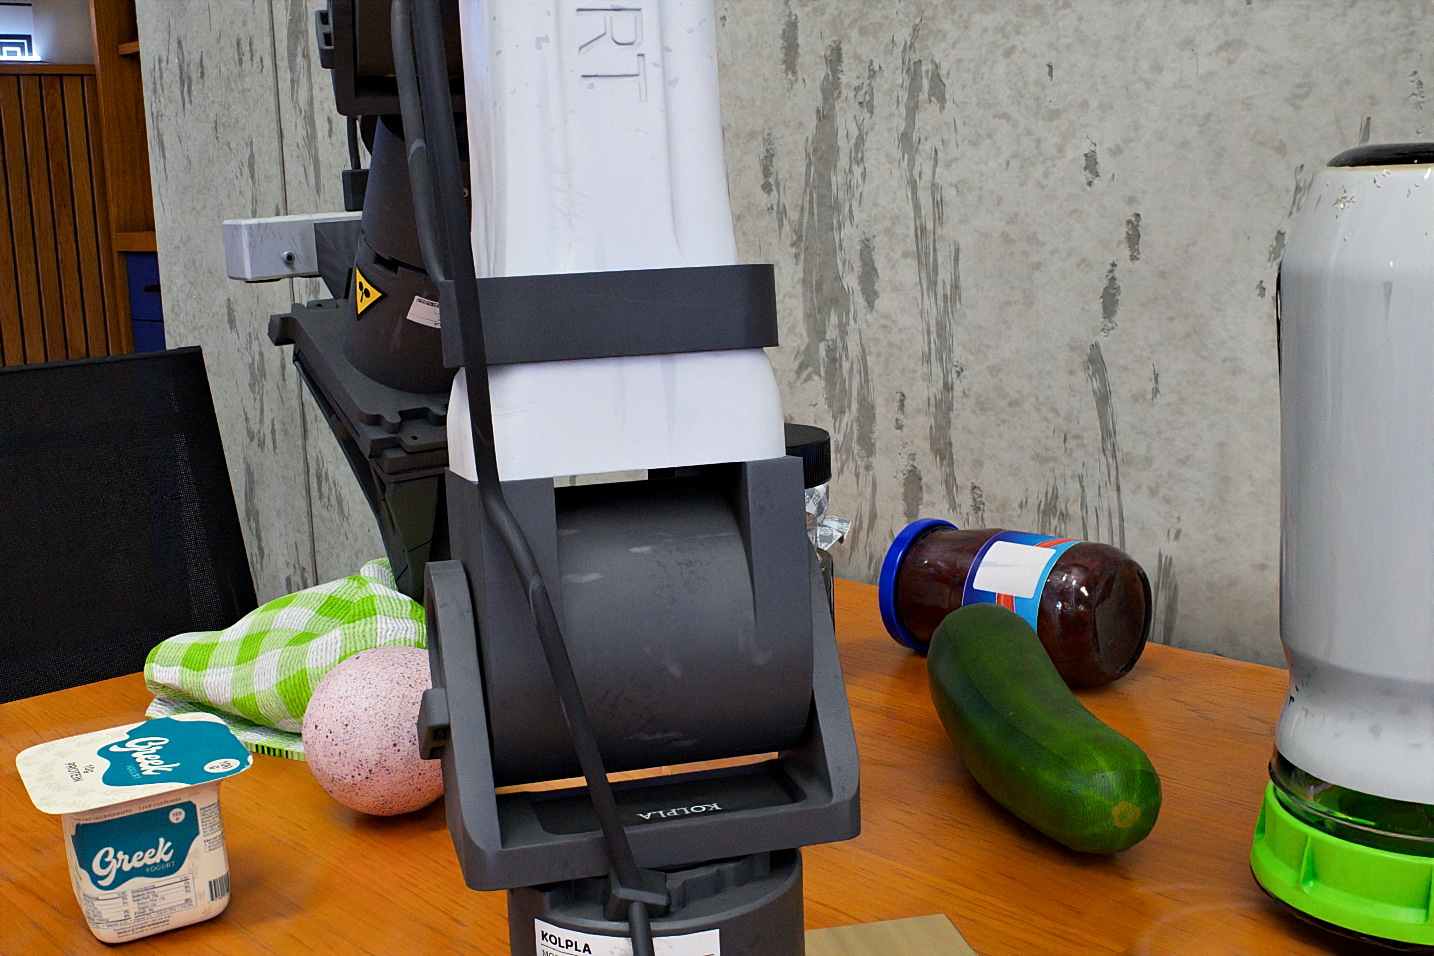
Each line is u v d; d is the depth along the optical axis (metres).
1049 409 0.797
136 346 3.599
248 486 1.439
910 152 0.837
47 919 0.505
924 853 0.533
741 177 0.930
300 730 0.652
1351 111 0.664
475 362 0.296
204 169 1.412
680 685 0.329
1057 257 0.781
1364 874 0.438
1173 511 0.755
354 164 0.710
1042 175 0.780
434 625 0.357
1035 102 0.776
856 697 0.695
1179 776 0.591
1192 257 0.728
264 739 0.657
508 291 0.316
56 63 3.491
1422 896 0.431
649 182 0.323
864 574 0.906
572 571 0.326
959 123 0.811
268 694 0.648
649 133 0.323
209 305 1.443
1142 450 0.762
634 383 0.325
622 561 0.329
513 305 0.316
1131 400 0.762
